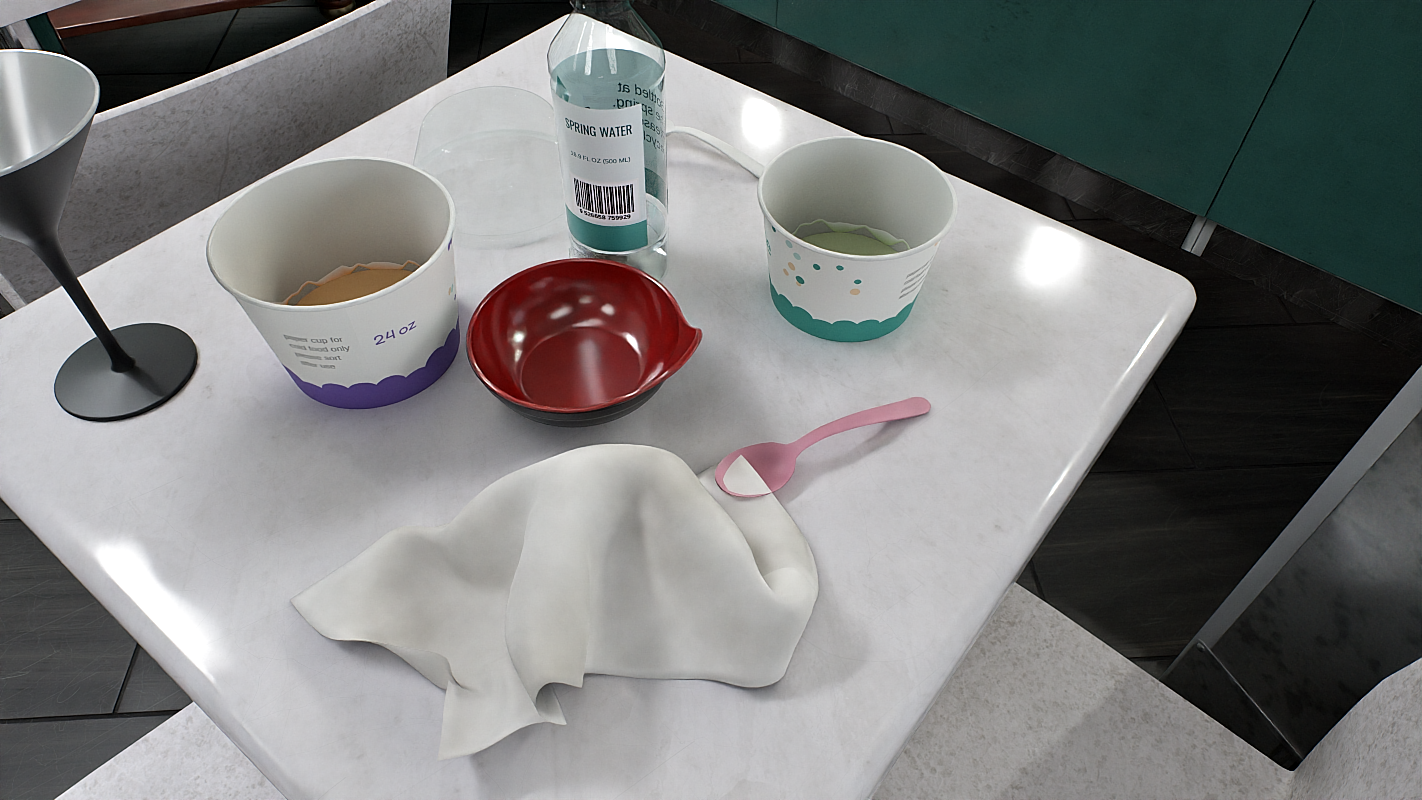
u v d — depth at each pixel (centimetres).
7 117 47.8
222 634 45.7
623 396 49.4
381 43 85.0
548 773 41.7
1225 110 161.6
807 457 53.3
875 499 51.5
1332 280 167.8
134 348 57.0
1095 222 189.2
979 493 51.9
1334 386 161.6
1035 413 55.7
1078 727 76.1
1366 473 78.1
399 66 89.1
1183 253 183.5
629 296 57.2
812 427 54.7
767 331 59.7
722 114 75.3
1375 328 167.5
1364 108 147.6
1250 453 151.8
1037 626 80.7
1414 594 77.5
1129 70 168.6
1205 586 136.0
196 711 73.9
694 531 44.4
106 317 59.5
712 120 74.8
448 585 47.2
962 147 203.9
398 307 49.8
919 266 55.3
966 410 55.7
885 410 54.4
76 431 53.6
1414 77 141.0
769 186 58.6
